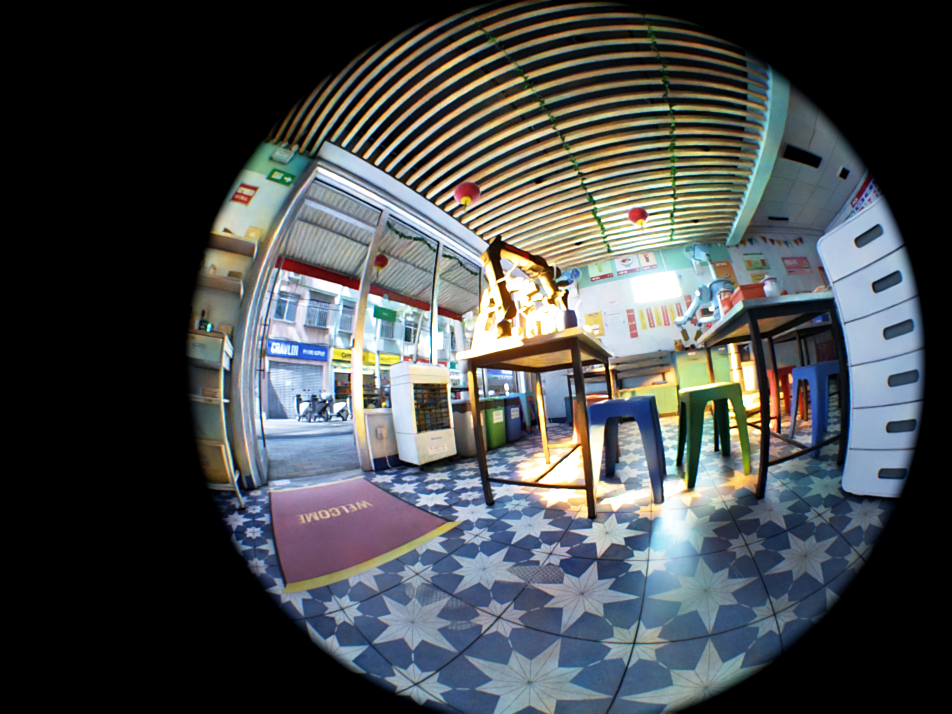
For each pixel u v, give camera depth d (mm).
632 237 3001
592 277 3790
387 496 907
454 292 4141
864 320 199
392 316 1774
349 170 938
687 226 2680
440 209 1972
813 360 2174
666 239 2980
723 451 1063
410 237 2164
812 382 629
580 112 1239
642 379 3378
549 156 1548
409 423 1458
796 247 2258
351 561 323
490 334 1027
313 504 546
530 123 1145
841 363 407
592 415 981
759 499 521
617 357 3516
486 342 1011
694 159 1436
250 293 409
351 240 1890
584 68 694
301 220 1081
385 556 426
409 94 520
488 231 2863
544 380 3668
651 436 848
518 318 3967
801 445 518
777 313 562
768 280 753
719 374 2579
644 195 2087
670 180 1729
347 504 691
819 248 324
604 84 737
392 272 2908
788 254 2364
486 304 1320
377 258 2266
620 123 1145
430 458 1514
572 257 3501
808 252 2125
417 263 2964
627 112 1006
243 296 358
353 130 560
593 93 993
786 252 2381
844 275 248
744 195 1695
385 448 1431
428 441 1537
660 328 3325
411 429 1446
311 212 1122
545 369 1657
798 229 2175
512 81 690
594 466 939
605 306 3680
